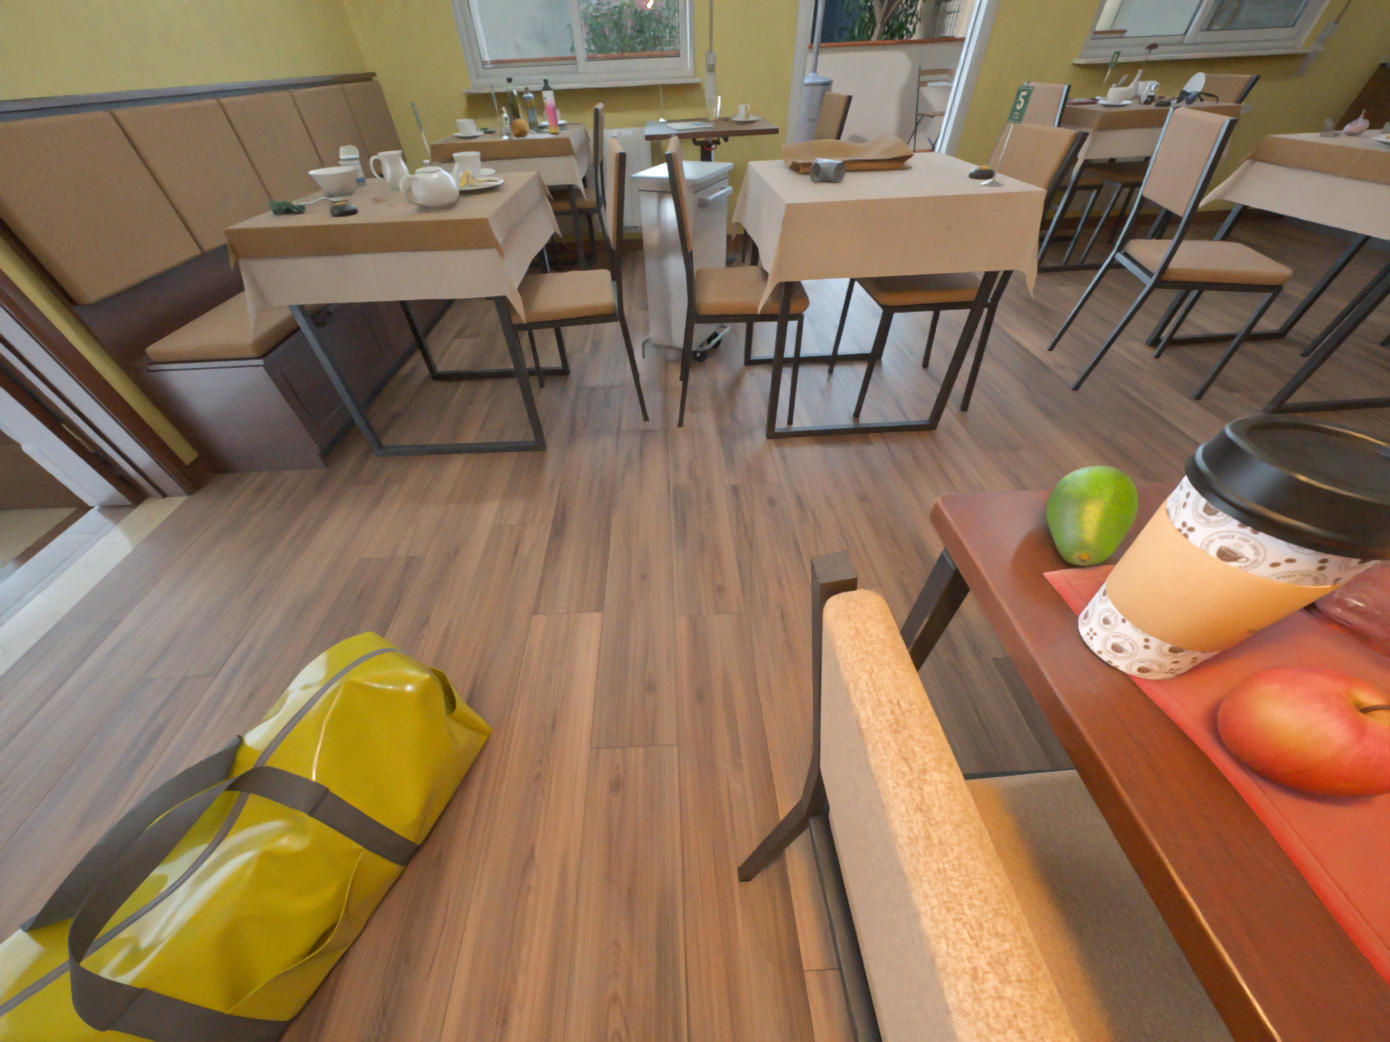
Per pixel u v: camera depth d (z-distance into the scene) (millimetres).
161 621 1338
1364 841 250
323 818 719
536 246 1702
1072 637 341
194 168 1732
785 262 1390
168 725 1124
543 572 1417
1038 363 2208
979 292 1515
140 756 1075
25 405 1424
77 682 1212
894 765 192
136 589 1425
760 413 1990
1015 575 382
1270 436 247
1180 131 1628
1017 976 146
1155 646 295
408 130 3134
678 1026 750
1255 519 226
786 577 1373
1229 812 262
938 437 1827
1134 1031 409
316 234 1303
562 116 3113
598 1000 773
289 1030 761
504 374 2276
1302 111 3229
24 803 1014
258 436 1713
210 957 616
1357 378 2022
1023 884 482
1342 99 3193
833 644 243
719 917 842
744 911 847
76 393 1443
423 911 862
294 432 1707
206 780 668
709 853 909
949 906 160
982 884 162
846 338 2462
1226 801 266
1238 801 266
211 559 1502
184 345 1500
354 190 1557
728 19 2834
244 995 660
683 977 789
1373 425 1787
